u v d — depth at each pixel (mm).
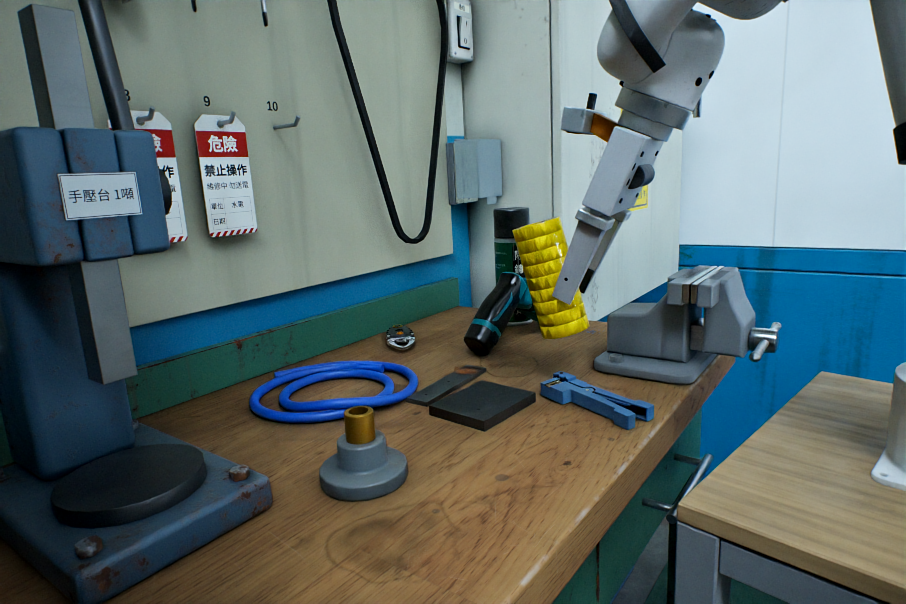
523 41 1095
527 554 416
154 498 434
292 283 876
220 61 754
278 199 843
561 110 1082
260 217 822
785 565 389
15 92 582
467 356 877
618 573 636
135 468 480
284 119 840
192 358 751
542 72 1085
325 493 512
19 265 458
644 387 717
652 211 1547
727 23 1741
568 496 487
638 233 1474
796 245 1751
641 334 777
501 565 405
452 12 1085
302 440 620
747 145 1774
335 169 925
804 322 1779
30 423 477
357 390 759
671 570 1018
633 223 1439
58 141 381
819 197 1692
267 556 429
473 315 1131
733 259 1862
